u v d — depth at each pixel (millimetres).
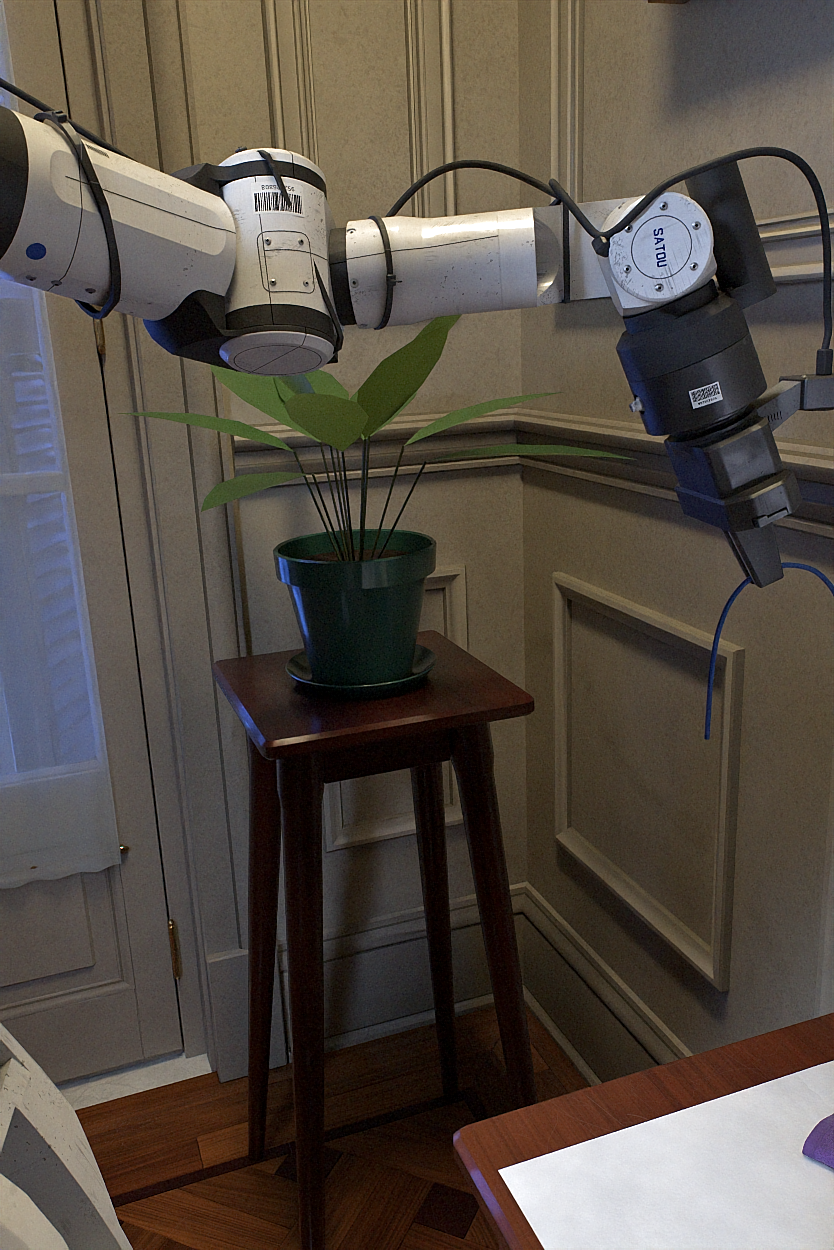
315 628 1217
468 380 1659
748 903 1305
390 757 1239
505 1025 1333
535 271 709
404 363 1051
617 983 1646
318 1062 1245
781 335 1112
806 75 1032
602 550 1522
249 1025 1523
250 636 1640
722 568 1260
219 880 1705
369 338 1588
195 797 1656
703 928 1408
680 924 1455
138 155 1400
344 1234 1481
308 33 1446
